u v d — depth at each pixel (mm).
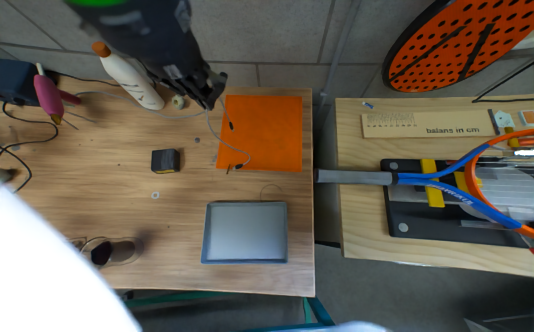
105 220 605
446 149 697
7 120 715
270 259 554
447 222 596
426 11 451
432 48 501
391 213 609
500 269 586
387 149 704
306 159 647
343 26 527
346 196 657
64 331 107
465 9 433
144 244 581
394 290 1317
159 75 258
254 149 661
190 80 289
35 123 710
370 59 615
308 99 717
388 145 708
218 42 586
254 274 548
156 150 627
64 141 688
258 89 736
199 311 1310
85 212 614
